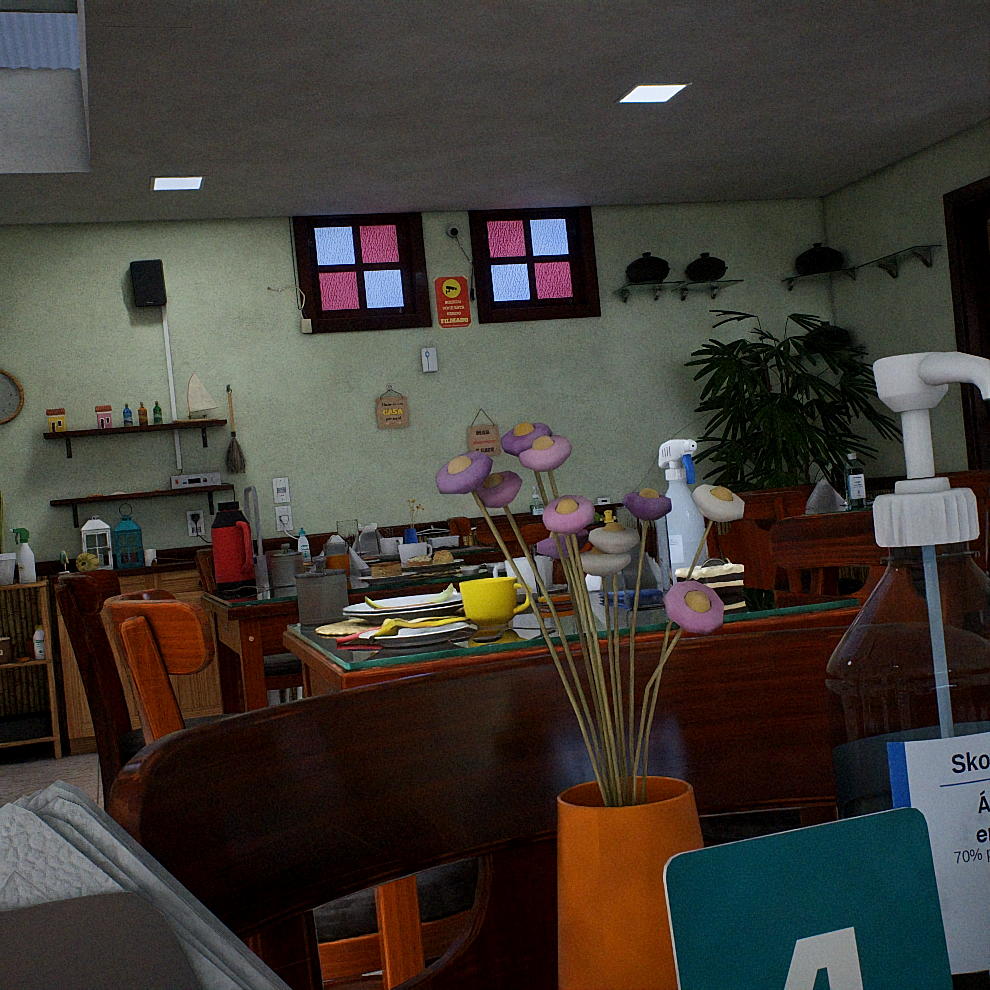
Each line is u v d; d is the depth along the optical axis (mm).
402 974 1577
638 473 7126
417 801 644
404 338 6790
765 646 705
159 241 6466
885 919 280
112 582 3347
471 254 6900
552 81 4868
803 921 273
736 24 4456
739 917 268
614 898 375
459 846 650
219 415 6522
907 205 6723
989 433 6365
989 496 4761
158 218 6418
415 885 1584
